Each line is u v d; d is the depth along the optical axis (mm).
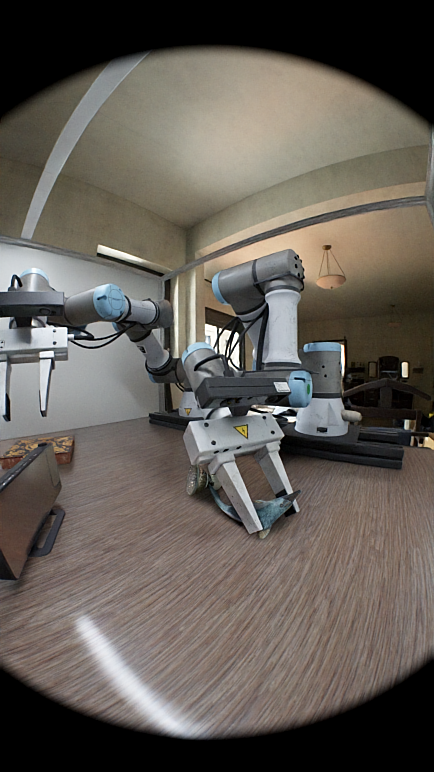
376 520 214
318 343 455
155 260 1966
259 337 433
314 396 470
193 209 1875
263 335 435
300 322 6766
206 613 127
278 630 108
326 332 6254
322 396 458
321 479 343
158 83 584
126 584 151
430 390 4444
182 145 1099
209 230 2013
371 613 103
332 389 451
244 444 272
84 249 1439
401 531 184
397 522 200
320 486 320
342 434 444
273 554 190
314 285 3769
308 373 336
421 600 95
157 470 405
